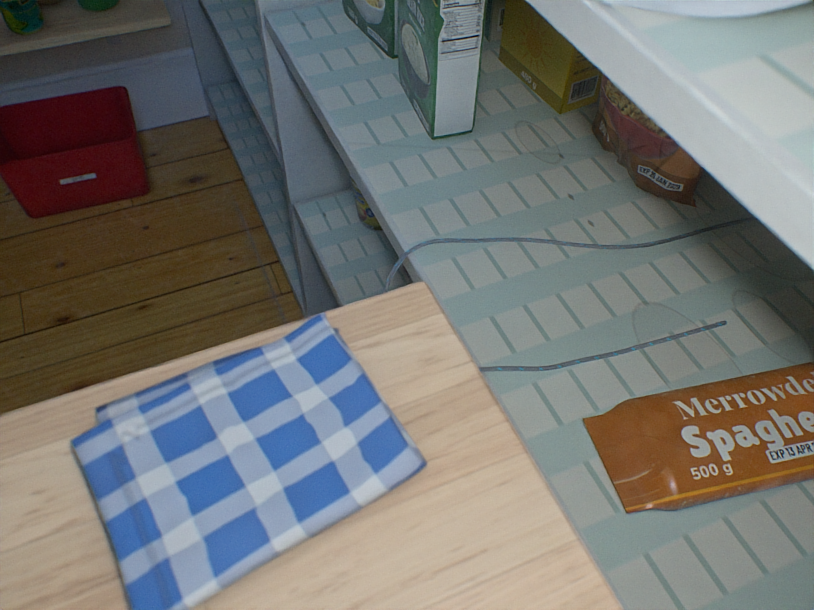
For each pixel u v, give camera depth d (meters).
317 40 0.815
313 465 0.292
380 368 0.335
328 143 1.029
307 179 1.061
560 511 0.292
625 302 0.572
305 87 0.765
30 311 1.481
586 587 0.272
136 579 0.259
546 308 0.567
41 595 0.268
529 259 0.601
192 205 1.692
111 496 0.278
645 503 0.448
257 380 0.317
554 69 0.711
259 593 0.269
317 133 1.009
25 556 0.277
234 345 0.342
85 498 0.292
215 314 1.483
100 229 1.636
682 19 0.266
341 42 0.813
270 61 0.900
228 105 1.777
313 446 0.298
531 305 0.569
